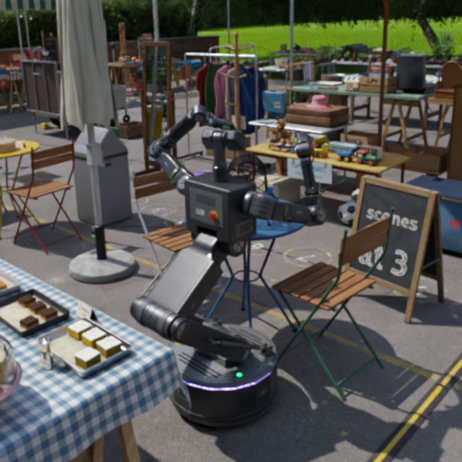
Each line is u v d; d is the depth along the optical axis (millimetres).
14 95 13069
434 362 2954
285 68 11207
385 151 5737
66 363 1730
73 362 1758
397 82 7265
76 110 3690
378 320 3369
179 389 1893
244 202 2331
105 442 2467
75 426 1564
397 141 7912
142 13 17496
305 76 8185
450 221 4136
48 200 5794
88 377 1691
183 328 2245
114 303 3664
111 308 3603
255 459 2347
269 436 2472
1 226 5101
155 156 2810
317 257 4258
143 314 2340
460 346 3086
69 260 4338
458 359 2961
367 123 9231
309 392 2750
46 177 6633
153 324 2292
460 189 4236
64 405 1571
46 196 5928
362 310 3487
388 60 11934
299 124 5929
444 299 3538
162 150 2805
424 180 4484
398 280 3380
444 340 3146
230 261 4235
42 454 1499
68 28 3580
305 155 2535
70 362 1759
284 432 2493
